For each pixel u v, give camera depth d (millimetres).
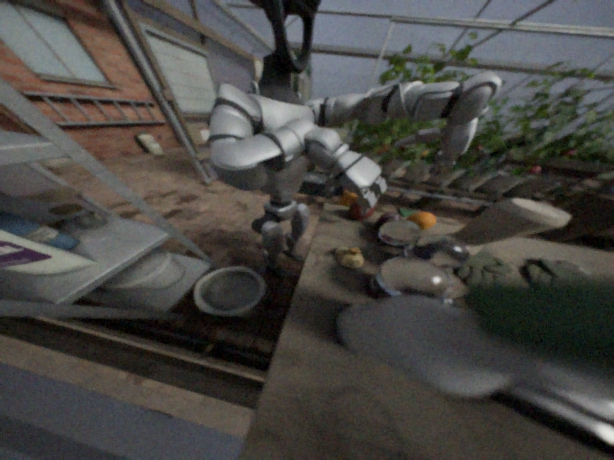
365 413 140
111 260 464
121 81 2356
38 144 275
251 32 1947
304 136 225
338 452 123
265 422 131
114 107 2373
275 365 160
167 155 2961
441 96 242
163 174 2245
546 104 1105
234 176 194
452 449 129
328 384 153
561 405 104
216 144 199
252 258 1186
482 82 221
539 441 137
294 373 157
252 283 772
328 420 135
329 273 259
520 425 144
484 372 67
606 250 1805
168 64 1288
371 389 153
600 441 111
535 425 145
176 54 1317
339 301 222
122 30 1003
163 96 1305
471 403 152
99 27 2017
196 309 864
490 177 1628
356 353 169
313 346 176
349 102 348
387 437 131
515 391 116
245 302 695
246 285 762
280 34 220
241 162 179
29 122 259
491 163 1505
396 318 100
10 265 345
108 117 2317
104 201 1578
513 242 393
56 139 288
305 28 250
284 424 131
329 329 192
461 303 192
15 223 376
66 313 381
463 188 1792
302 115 332
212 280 746
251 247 1276
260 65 2268
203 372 383
